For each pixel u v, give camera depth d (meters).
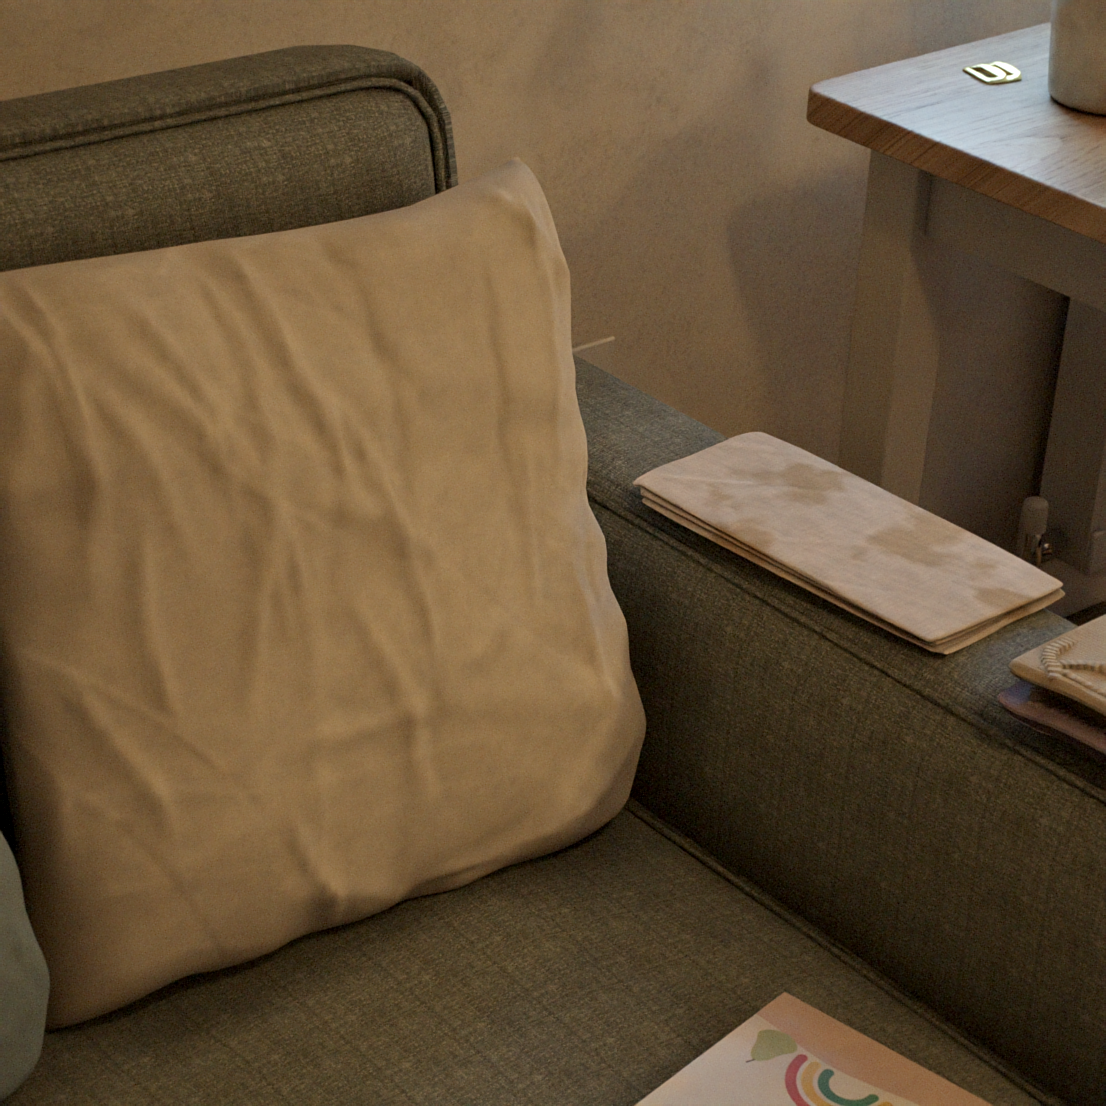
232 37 1.824
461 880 1.549
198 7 1.797
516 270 1.550
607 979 1.498
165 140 1.531
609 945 1.527
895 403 2.043
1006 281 2.483
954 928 1.526
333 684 1.457
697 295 2.224
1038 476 2.647
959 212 1.946
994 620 1.548
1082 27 1.890
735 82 2.148
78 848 1.423
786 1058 1.429
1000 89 1.966
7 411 1.381
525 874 1.577
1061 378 2.541
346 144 1.590
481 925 1.529
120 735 1.416
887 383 2.037
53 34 1.736
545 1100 1.415
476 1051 1.444
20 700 1.417
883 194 1.981
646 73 2.082
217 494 1.418
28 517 1.388
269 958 1.516
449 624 1.496
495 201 1.552
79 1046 1.460
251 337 1.441
